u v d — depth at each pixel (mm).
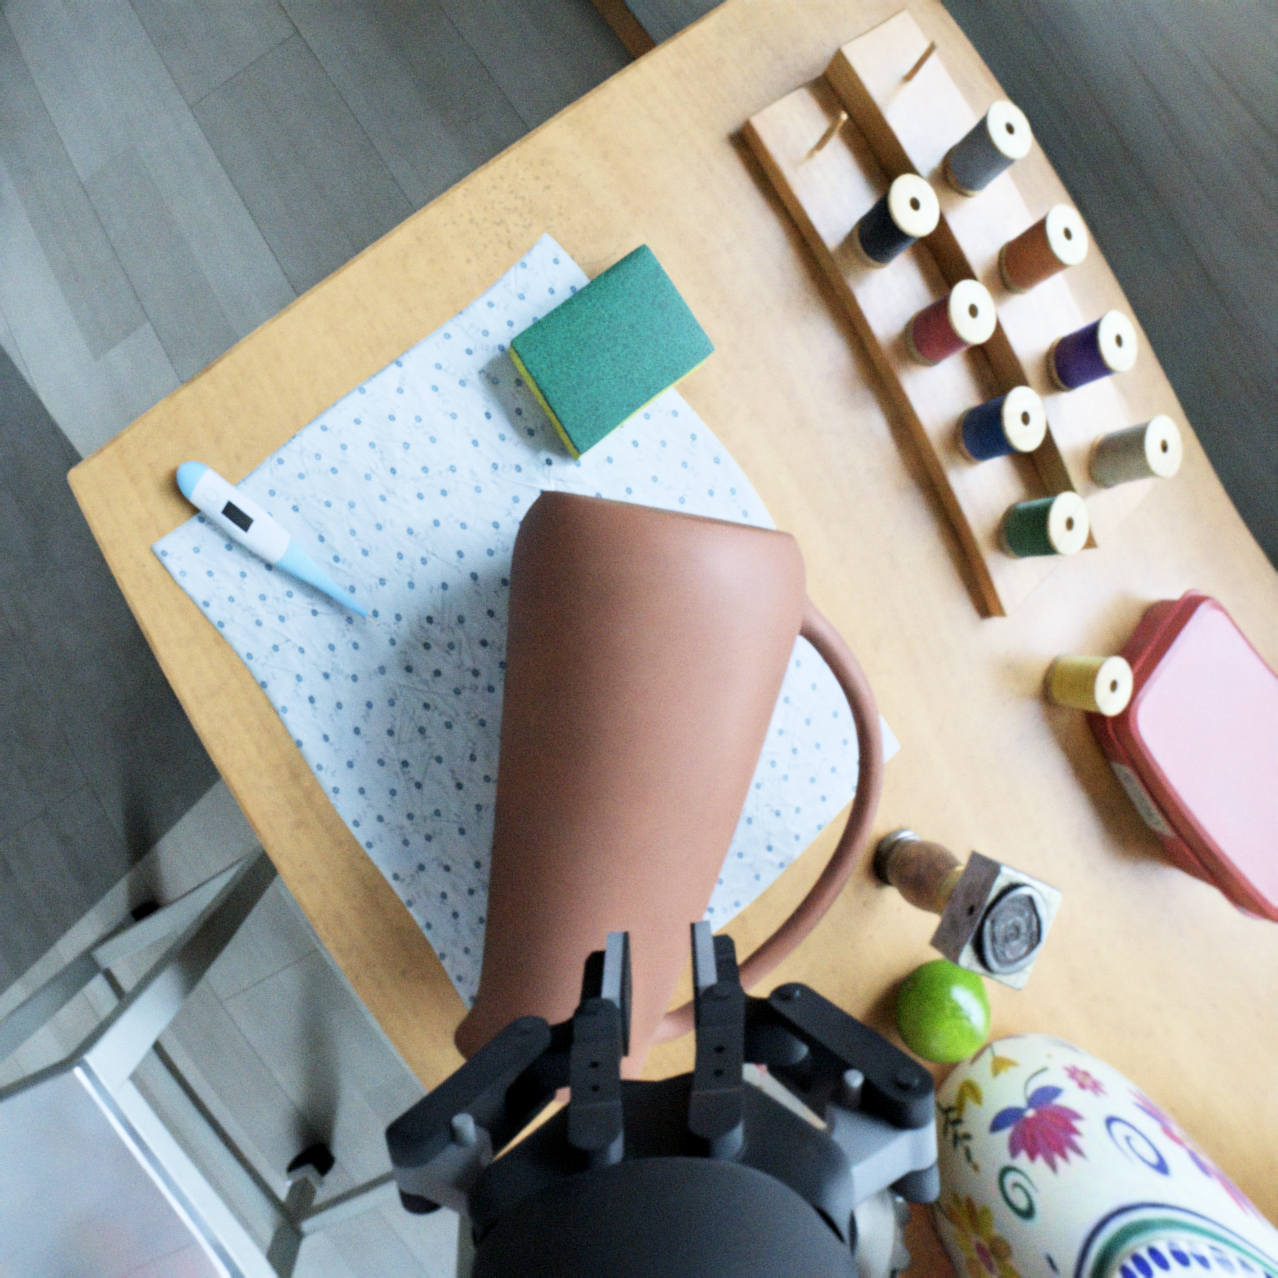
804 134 428
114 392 1225
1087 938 354
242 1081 1044
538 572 326
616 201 446
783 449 419
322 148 1262
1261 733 325
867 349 421
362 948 394
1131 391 404
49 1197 383
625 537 305
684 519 304
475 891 394
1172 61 433
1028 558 382
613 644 300
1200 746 326
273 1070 1045
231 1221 406
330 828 405
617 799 298
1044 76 561
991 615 394
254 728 416
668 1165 119
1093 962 352
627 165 449
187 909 906
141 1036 475
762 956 335
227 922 693
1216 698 329
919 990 333
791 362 425
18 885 1115
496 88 1257
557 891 307
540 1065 200
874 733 336
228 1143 855
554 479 425
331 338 446
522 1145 161
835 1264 107
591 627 305
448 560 423
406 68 1273
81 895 1107
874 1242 299
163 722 1143
